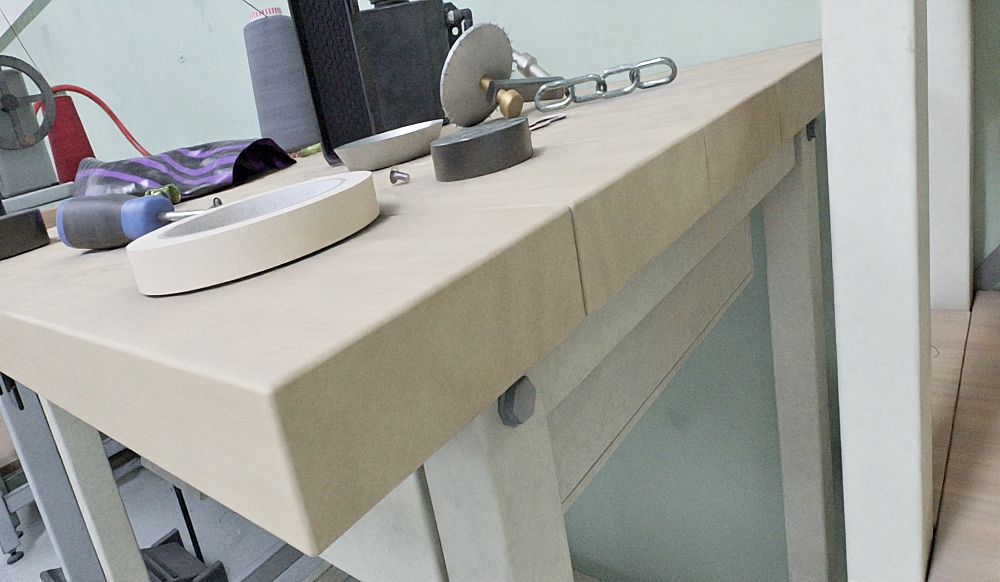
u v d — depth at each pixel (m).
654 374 0.415
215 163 0.666
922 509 0.293
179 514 1.664
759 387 0.710
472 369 0.174
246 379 0.135
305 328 0.156
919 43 0.253
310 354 0.138
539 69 0.650
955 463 0.367
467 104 0.600
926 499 0.304
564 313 0.209
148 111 1.564
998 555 0.306
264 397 0.129
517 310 0.189
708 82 0.456
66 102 1.287
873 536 0.309
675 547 0.857
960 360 0.457
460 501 0.243
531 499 0.246
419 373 0.159
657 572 0.892
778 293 0.584
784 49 0.552
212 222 0.294
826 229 0.616
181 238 0.231
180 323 0.192
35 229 0.562
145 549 1.365
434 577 0.273
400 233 0.234
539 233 0.197
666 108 0.378
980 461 0.364
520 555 0.241
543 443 0.251
